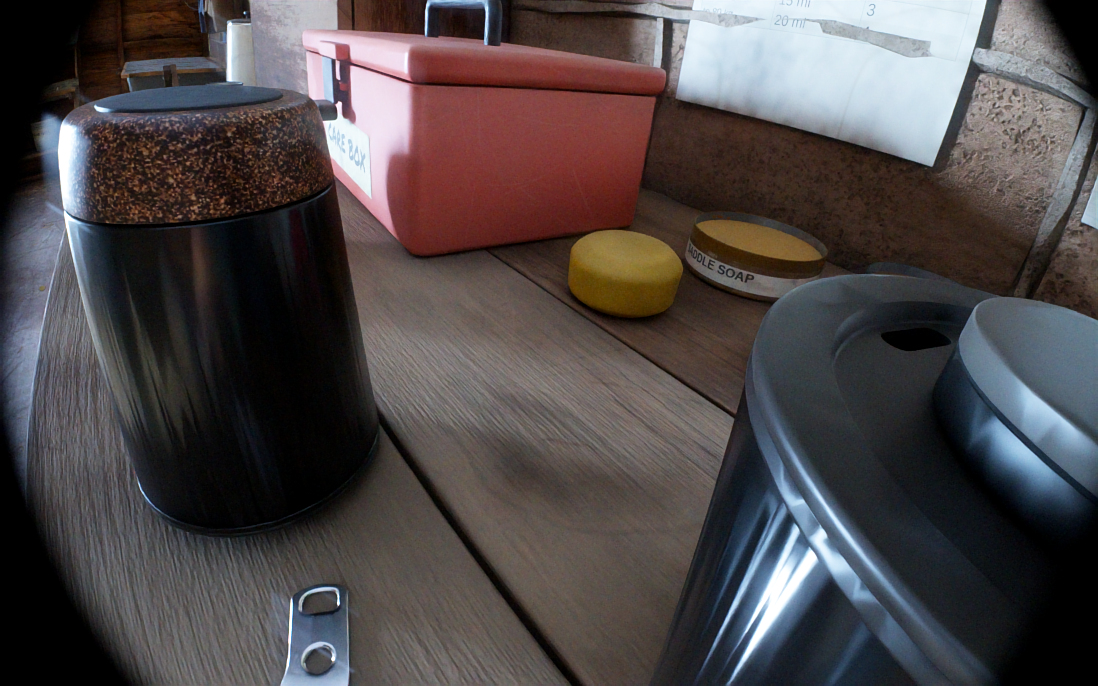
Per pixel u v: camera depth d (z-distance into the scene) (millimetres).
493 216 364
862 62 386
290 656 121
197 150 99
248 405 127
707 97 506
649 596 153
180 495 133
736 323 323
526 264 364
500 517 173
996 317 51
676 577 160
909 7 346
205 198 103
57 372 198
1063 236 312
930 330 73
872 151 406
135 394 118
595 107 372
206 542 146
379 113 341
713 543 59
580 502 183
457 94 306
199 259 107
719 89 493
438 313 288
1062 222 310
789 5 417
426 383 232
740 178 510
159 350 112
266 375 127
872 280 76
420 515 169
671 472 202
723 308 340
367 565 150
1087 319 56
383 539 159
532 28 690
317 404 143
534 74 327
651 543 171
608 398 238
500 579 155
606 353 272
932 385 58
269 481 139
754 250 374
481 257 364
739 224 422
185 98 112
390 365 240
